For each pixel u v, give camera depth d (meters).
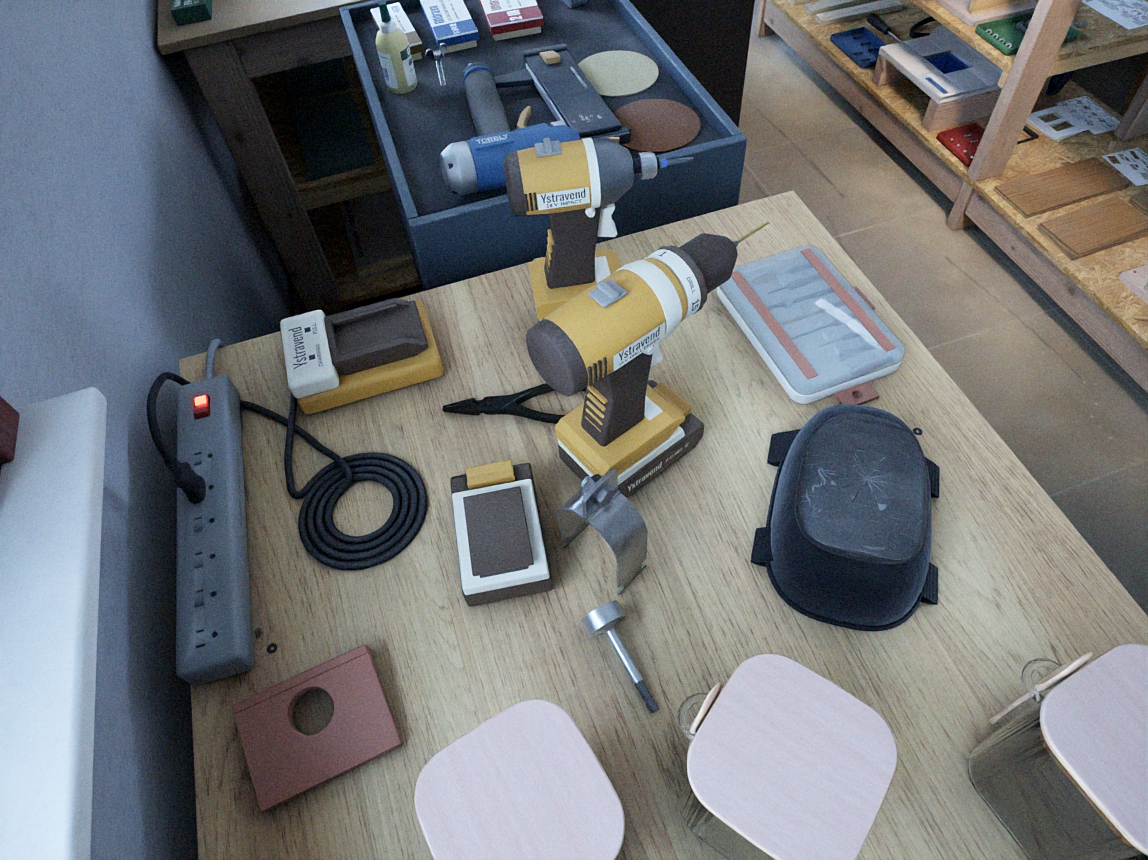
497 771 0.442
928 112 2.118
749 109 2.551
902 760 0.555
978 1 1.874
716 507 0.689
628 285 0.544
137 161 1.020
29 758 0.388
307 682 0.589
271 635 0.641
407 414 0.773
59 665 0.417
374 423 0.768
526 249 0.973
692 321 0.826
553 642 0.624
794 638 0.614
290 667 0.623
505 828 0.424
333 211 2.080
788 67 2.694
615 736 0.577
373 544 0.680
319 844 0.544
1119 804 0.412
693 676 0.601
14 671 0.416
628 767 0.564
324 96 1.867
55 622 0.433
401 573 0.668
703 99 1.012
